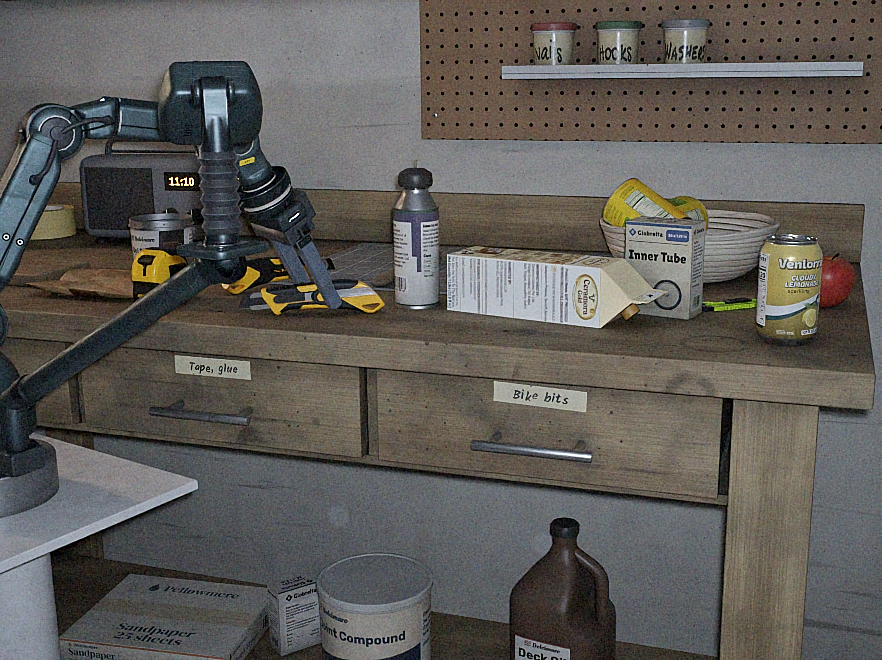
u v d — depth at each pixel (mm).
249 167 1254
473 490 1995
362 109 1900
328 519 2114
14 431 1130
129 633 1840
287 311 1391
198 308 1415
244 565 2205
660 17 1680
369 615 1683
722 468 1275
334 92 1910
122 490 1261
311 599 1869
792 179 1691
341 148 1930
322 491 2104
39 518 1186
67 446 1410
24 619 1243
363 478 2067
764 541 1208
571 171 1803
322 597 1720
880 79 1597
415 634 1723
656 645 1944
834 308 1368
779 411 1170
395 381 1317
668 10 1674
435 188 1888
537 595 1719
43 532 1150
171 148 2044
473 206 1847
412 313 1371
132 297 1473
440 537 2040
